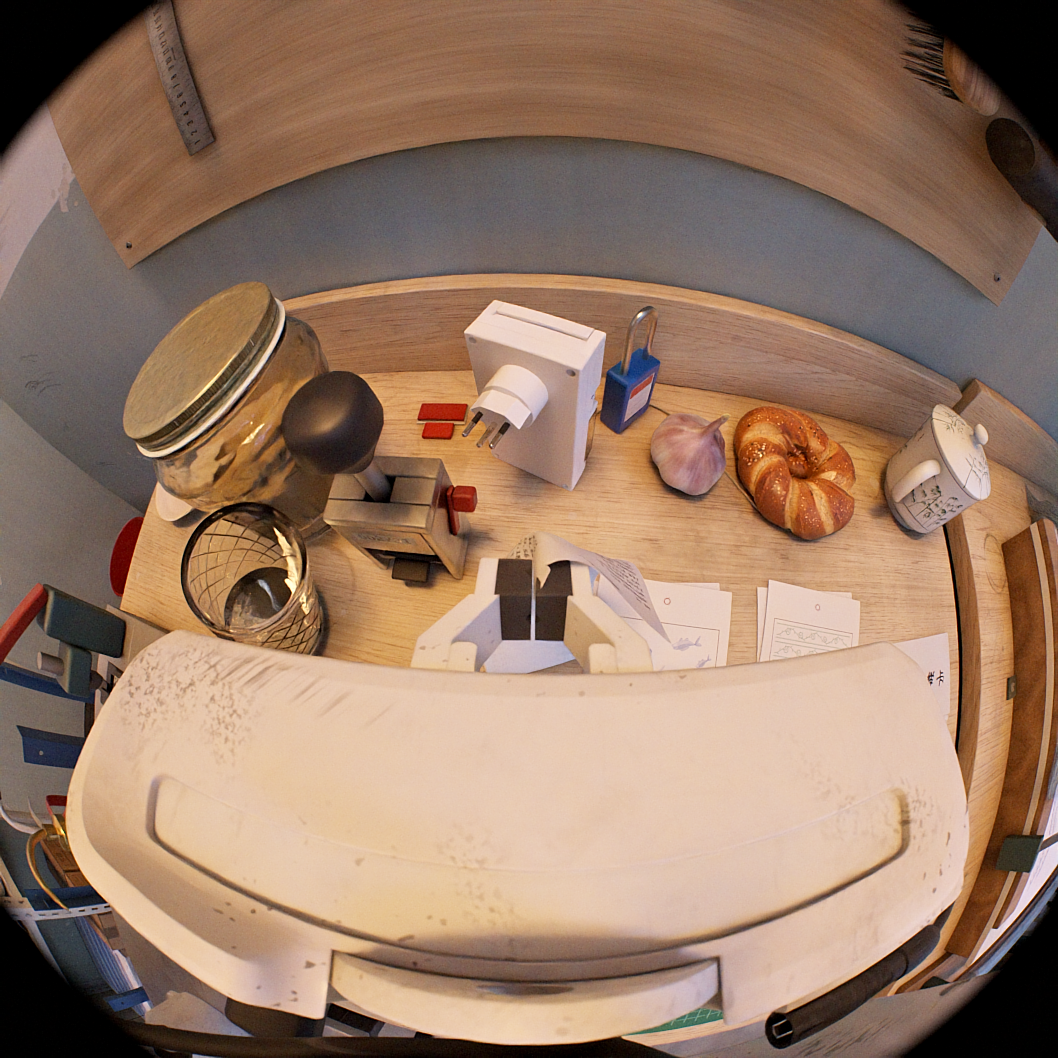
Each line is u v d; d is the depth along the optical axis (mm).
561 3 61
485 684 72
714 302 239
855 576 249
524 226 222
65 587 605
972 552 223
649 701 68
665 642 243
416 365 333
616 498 284
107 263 171
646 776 56
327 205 198
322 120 124
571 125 139
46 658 118
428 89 116
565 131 143
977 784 135
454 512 224
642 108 121
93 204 93
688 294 242
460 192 198
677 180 171
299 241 224
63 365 281
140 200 122
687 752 59
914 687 59
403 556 256
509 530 279
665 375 311
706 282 240
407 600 264
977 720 165
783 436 264
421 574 248
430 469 200
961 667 225
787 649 233
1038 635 139
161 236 166
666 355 291
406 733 62
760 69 73
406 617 260
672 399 315
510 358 193
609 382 264
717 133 124
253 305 157
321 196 189
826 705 62
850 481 243
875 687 62
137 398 144
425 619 259
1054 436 170
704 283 241
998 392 194
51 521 550
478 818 51
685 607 250
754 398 315
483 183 191
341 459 139
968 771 151
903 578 244
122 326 259
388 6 55
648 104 118
